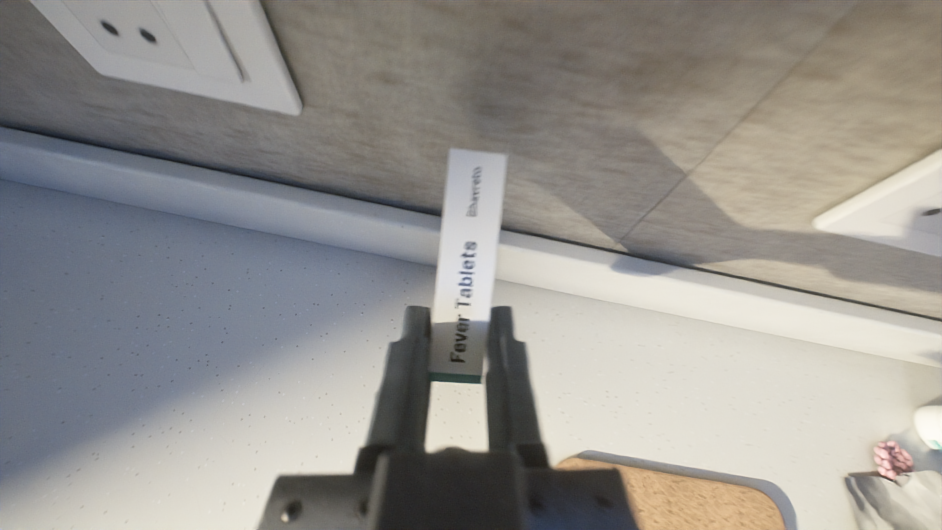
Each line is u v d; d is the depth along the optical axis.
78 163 0.271
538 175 0.230
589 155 0.207
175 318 0.294
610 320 0.343
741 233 0.250
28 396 0.258
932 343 0.314
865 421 0.333
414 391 0.126
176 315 0.295
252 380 0.282
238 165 0.276
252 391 0.279
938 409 0.326
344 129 0.221
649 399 0.316
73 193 0.324
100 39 0.174
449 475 0.073
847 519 0.295
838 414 0.333
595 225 0.271
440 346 0.156
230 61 0.169
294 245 0.334
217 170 0.287
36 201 0.320
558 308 0.342
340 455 0.269
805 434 0.321
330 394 0.286
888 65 0.137
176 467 0.253
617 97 0.170
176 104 0.224
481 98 0.183
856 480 0.306
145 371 0.275
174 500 0.245
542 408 0.302
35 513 0.232
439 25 0.153
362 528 0.083
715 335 0.351
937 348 0.322
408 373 0.132
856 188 0.196
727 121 0.172
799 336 0.350
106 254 0.309
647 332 0.343
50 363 0.269
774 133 0.173
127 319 0.289
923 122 0.155
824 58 0.139
